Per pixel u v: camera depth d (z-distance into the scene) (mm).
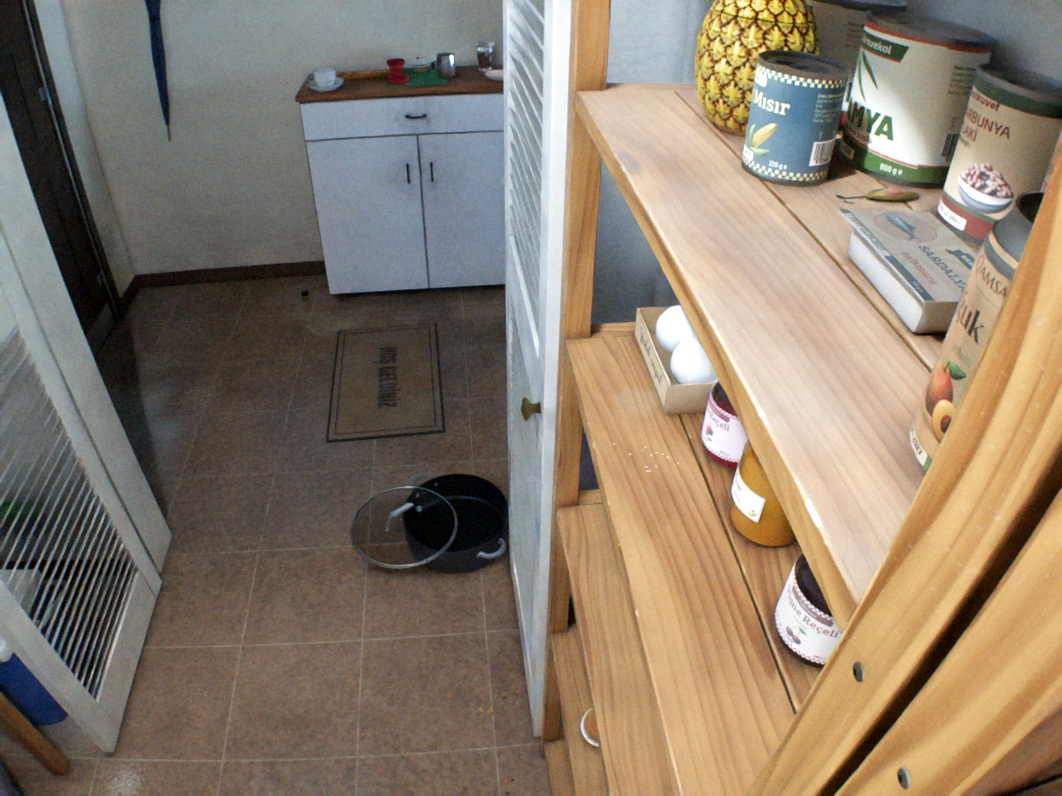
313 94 2565
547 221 848
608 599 938
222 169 3020
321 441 2491
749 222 459
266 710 1703
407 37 2779
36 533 1777
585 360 845
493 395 2700
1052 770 178
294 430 2533
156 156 2937
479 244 3042
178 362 2847
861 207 486
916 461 285
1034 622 143
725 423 672
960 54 455
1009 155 406
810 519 264
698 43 574
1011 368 151
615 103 659
